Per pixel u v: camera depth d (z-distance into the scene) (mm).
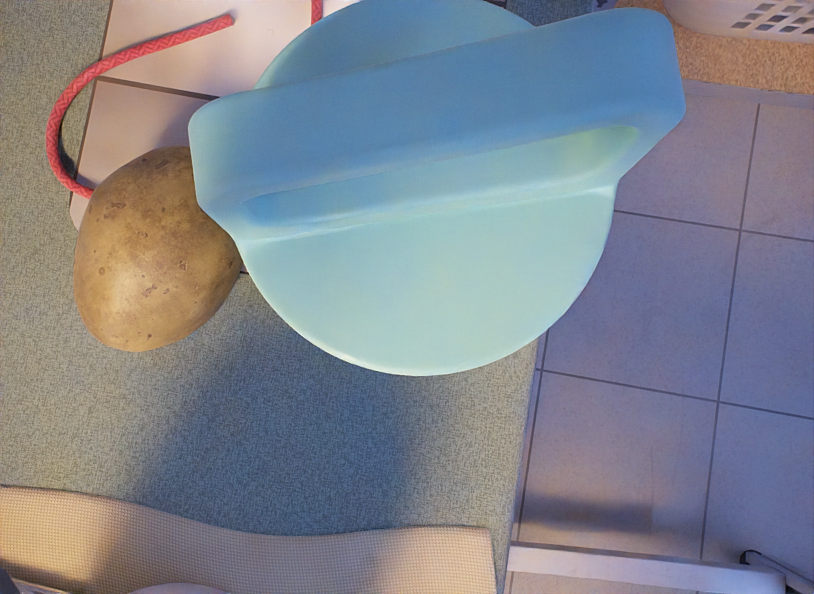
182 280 297
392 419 352
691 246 1243
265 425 353
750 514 1195
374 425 352
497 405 352
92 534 348
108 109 368
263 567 345
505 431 351
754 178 1254
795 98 1140
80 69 374
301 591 344
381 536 345
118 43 372
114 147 366
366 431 352
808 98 1134
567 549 1068
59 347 359
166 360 357
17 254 364
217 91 368
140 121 367
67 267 363
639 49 87
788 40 1123
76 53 375
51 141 365
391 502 348
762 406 1213
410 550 345
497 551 346
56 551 348
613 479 1204
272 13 372
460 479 349
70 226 366
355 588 343
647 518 1196
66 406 356
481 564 344
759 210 1248
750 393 1215
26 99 373
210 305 317
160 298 296
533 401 1220
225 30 372
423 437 351
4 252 365
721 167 1257
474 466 349
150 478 351
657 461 1206
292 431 353
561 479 1205
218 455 352
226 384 356
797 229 1243
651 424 1212
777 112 1265
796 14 1023
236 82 369
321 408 354
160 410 355
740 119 1265
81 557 347
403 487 349
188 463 352
